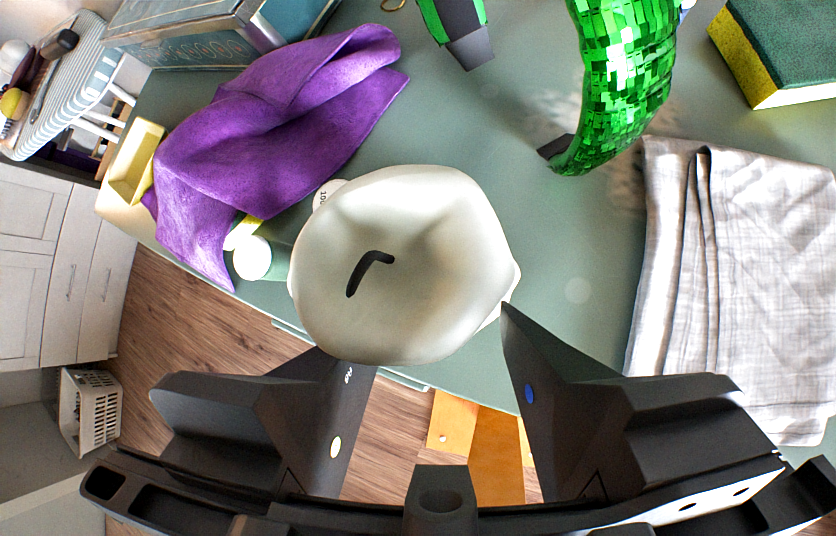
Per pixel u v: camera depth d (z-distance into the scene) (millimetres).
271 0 164
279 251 161
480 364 159
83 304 1146
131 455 54
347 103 198
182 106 257
